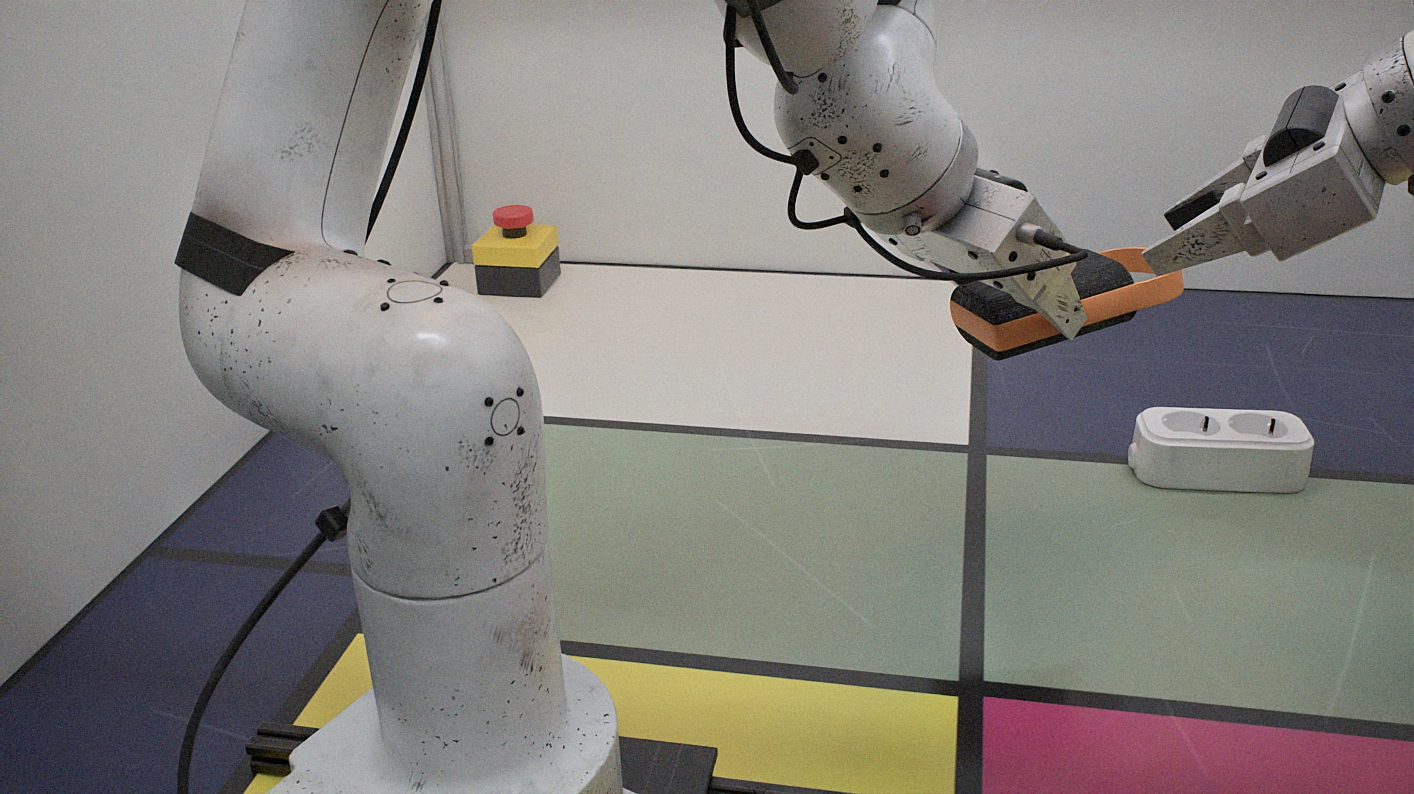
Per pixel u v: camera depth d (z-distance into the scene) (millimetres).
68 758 704
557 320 1230
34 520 781
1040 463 958
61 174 785
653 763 649
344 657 776
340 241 542
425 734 517
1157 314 1198
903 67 646
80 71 796
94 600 838
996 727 703
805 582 831
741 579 836
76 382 811
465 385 452
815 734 703
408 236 1281
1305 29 1127
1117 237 1242
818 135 649
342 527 521
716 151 1284
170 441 912
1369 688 722
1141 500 908
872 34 645
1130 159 1207
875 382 1089
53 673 771
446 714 510
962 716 712
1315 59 1136
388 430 453
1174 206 761
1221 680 733
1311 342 1133
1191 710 711
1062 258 653
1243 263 1229
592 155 1313
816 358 1135
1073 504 906
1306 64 1139
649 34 1245
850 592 820
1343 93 690
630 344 1175
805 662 759
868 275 1309
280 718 729
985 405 1045
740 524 896
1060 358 1120
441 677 502
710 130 1276
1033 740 693
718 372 1116
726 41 575
